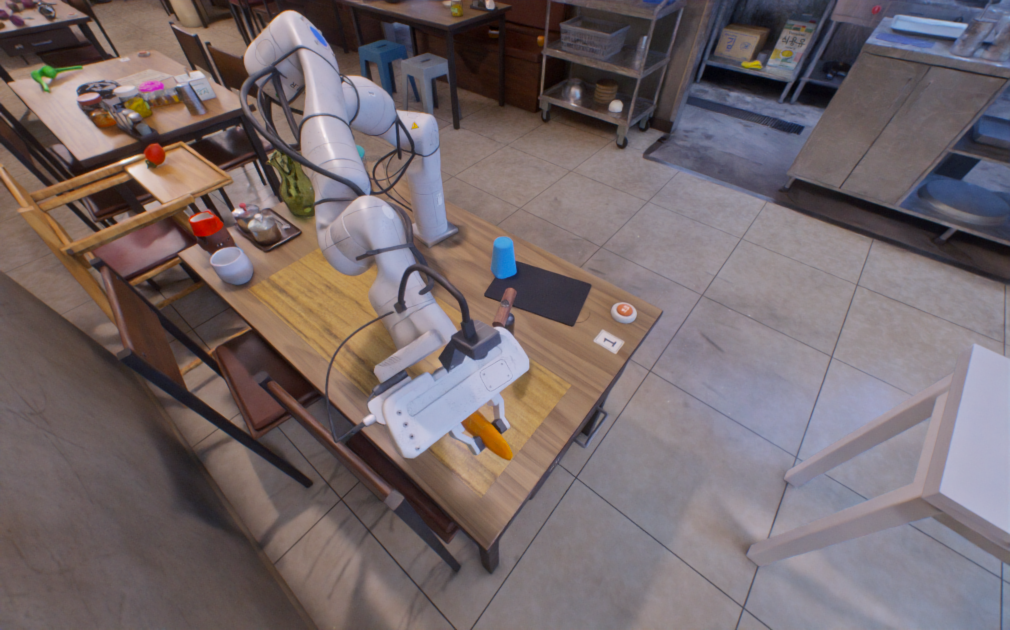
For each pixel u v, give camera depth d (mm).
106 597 546
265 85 548
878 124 2115
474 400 477
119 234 1207
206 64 2146
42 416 770
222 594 824
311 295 1028
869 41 1977
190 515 998
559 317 973
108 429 982
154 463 1063
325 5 4333
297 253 1137
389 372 425
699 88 3770
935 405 915
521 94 3389
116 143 1570
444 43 3596
